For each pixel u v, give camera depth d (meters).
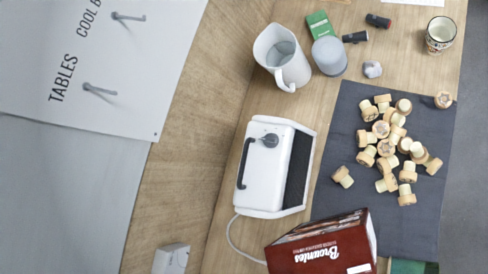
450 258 1.588
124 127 0.454
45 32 0.299
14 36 0.261
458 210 1.652
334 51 0.796
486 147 1.737
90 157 0.405
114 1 0.393
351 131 0.864
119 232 0.477
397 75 0.906
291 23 0.953
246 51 0.855
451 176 1.699
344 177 0.796
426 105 0.881
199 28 0.625
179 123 0.615
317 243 0.530
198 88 0.662
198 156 0.704
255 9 0.858
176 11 0.529
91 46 0.370
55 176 0.346
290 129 0.640
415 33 0.940
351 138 0.860
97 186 0.423
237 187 0.576
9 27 0.253
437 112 0.876
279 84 0.714
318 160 0.846
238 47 0.806
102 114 0.407
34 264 0.310
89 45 0.366
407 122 0.870
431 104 0.881
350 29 0.945
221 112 0.779
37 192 0.319
